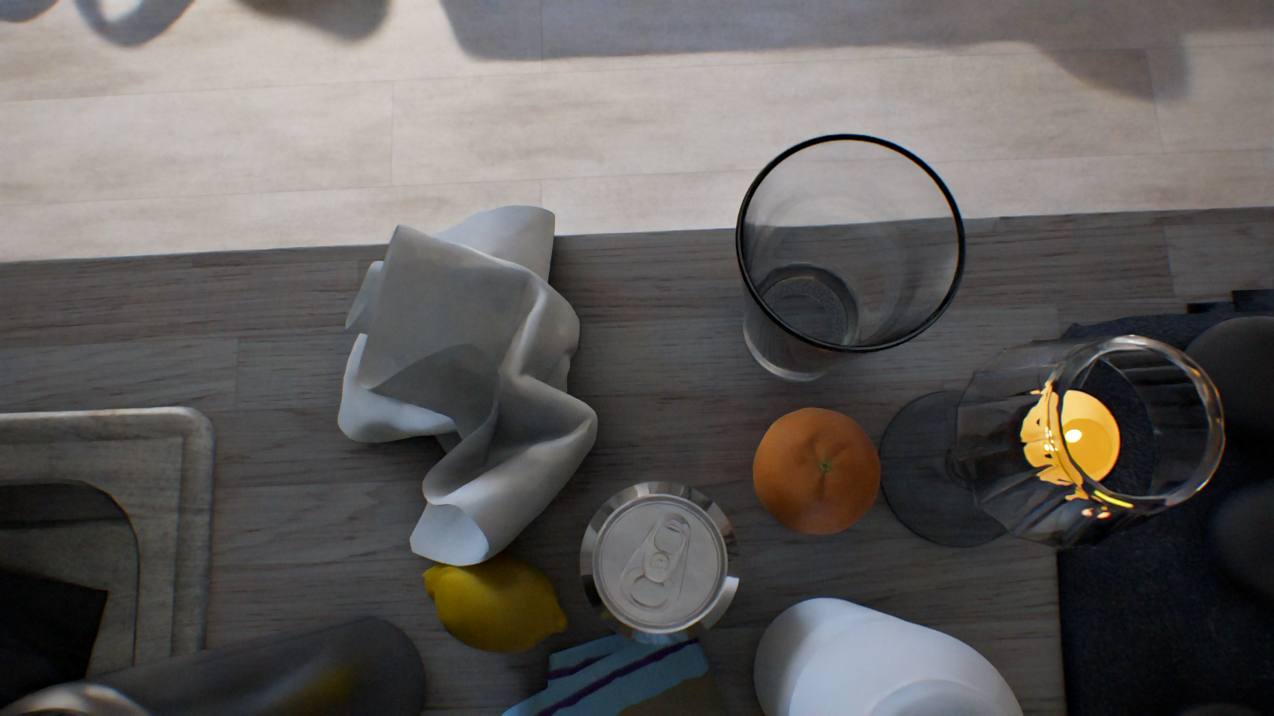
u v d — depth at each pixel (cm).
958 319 49.8
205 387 49.5
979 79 150.4
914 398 48.9
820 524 43.4
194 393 49.4
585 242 50.9
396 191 147.6
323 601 47.1
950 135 148.4
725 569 34.7
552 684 45.0
